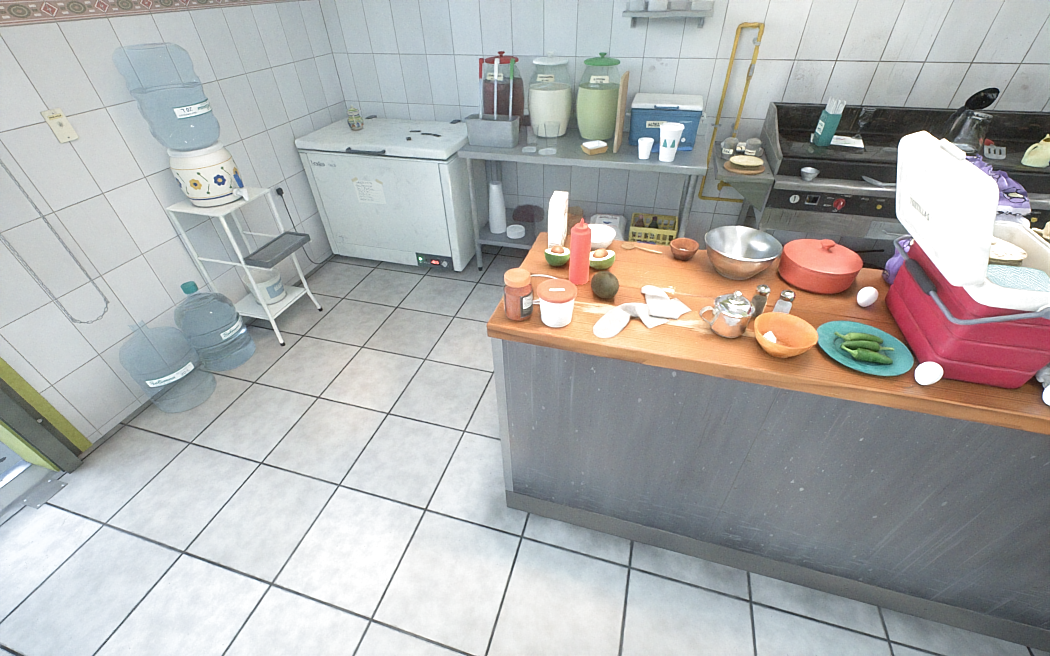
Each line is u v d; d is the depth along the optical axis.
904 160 0.943
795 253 1.207
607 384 1.179
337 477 1.874
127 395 2.150
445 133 2.813
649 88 2.652
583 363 1.157
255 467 1.923
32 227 1.721
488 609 1.472
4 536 1.709
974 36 2.133
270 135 2.690
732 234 1.323
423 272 3.148
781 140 2.341
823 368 0.977
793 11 2.261
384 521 1.718
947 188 0.775
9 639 1.438
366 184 2.840
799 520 1.298
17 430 1.725
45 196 1.743
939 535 1.172
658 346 1.048
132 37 1.934
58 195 1.780
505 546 1.632
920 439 1.003
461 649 1.387
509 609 1.470
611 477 1.433
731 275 1.242
